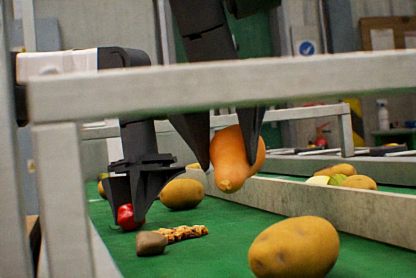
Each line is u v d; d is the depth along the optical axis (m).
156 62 4.595
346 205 0.724
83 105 0.322
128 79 0.329
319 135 4.823
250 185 1.075
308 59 0.355
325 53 4.974
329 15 4.962
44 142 0.317
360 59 0.364
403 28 5.121
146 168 0.940
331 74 0.359
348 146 1.424
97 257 0.477
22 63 1.070
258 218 0.955
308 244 0.490
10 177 0.381
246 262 0.642
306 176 1.711
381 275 0.525
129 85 0.329
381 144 5.058
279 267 0.484
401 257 0.583
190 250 0.743
